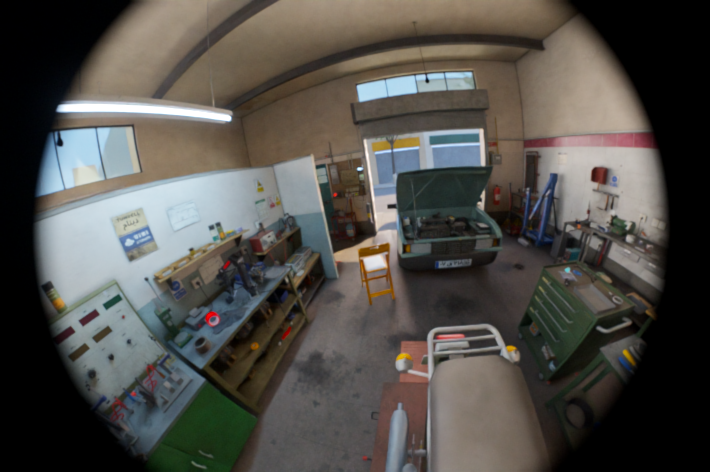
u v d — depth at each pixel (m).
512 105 2.704
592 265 1.459
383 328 1.918
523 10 0.919
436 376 0.303
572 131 1.558
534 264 2.173
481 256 2.072
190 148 2.943
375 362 1.517
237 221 1.883
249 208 2.082
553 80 1.540
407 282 2.647
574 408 0.430
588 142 1.308
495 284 2.095
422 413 0.698
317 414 1.075
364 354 1.628
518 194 3.219
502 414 0.173
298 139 4.270
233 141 4.167
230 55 1.760
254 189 2.174
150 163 2.125
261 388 1.189
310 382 1.378
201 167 3.278
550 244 2.490
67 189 0.821
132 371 0.522
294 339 1.920
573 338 0.597
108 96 0.320
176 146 2.610
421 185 2.533
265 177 2.390
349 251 4.033
